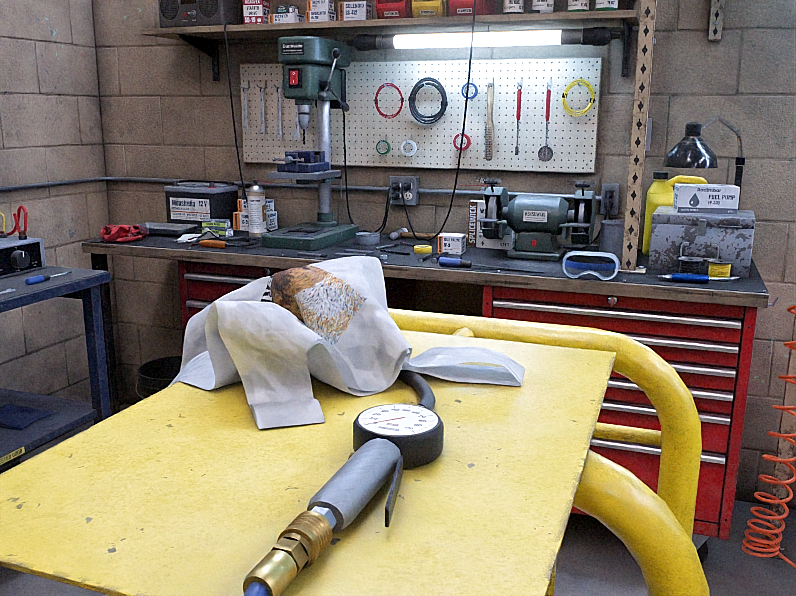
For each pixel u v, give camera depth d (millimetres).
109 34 3231
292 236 2616
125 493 531
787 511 2188
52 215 3124
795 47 2389
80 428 3359
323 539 447
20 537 475
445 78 2787
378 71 2842
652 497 610
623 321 2187
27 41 2928
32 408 2472
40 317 3111
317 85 2605
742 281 2145
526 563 451
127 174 3360
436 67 2765
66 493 530
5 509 508
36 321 3092
